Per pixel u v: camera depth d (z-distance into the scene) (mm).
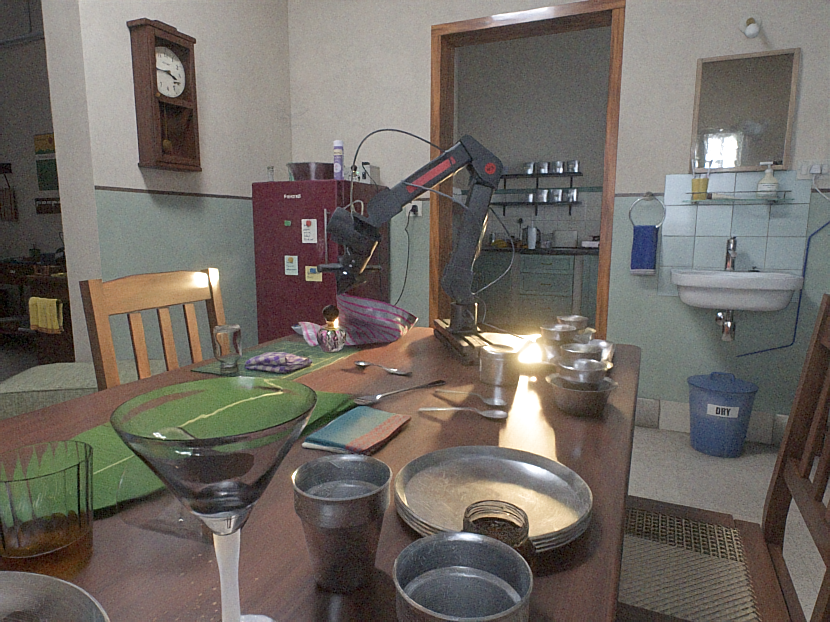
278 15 3290
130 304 1275
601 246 2802
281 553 465
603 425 767
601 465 638
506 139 6101
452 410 829
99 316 1194
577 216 5900
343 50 3251
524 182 6085
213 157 2882
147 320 2566
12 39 4358
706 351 2673
